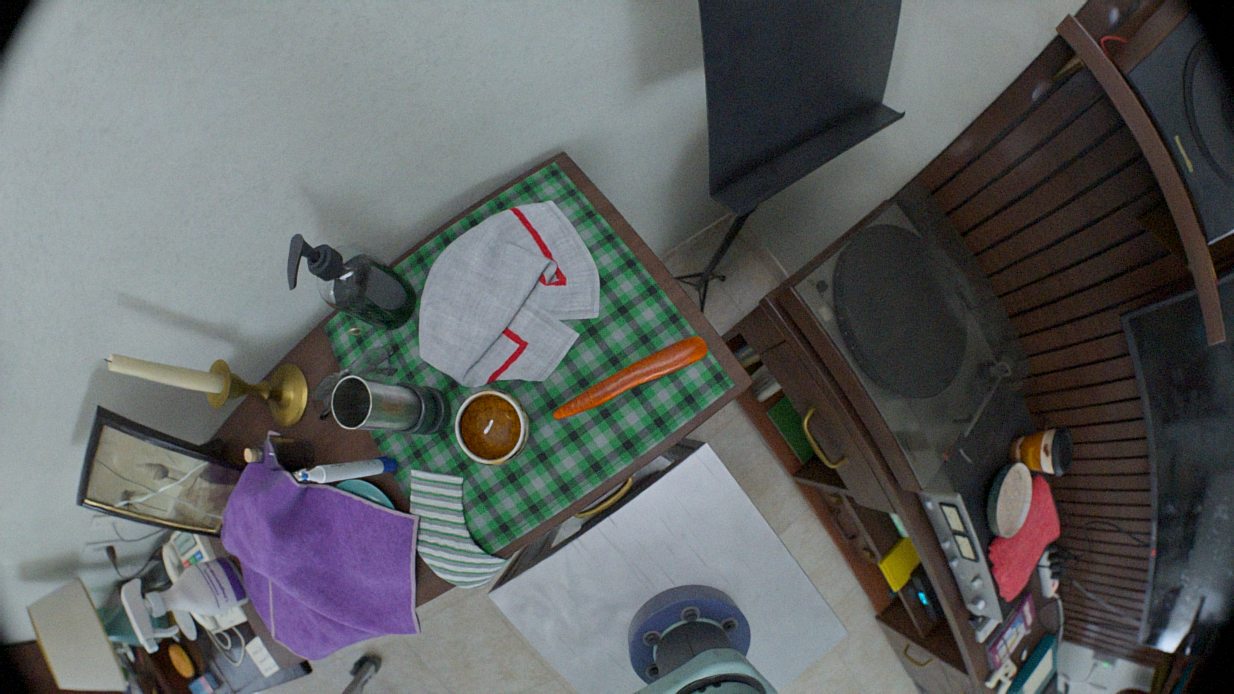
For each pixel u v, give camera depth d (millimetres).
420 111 293
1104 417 301
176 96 105
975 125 363
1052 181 281
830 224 886
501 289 406
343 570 338
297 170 248
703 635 370
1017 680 363
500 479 381
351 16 167
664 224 978
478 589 1065
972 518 401
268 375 402
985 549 387
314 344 410
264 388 345
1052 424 445
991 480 412
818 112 384
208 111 138
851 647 992
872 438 551
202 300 252
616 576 468
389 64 227
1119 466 263
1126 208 164
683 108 547
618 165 601
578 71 365
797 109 361
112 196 101
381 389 267
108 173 88
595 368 404
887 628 865
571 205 443
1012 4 169
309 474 240
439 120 318
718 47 252
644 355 407
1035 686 316
